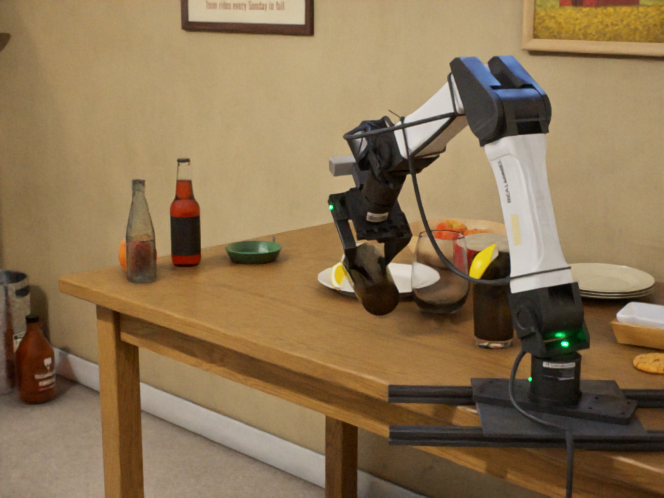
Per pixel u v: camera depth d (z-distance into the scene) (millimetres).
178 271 2207
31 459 3150
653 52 2090
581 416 1372
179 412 3378
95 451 3206
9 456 3170
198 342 1985
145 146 3305
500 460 1540
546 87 2297
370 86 2638
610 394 1458
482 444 1349
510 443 1347
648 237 2188
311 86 2777
